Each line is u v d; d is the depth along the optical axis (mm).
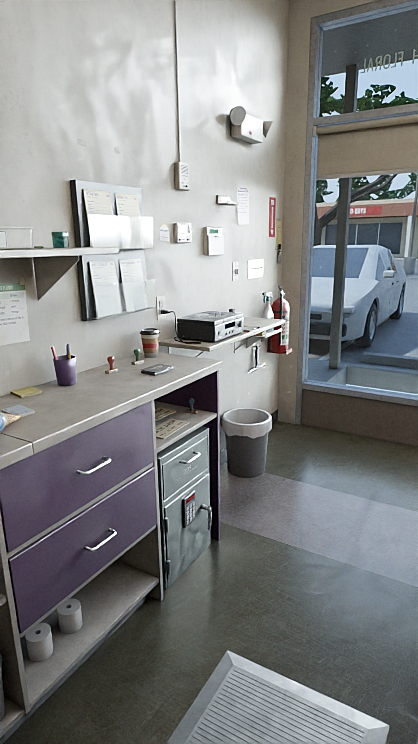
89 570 1515
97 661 1645
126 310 2013
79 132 1747
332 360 5317
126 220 1956
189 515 2029
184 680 1570
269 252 3281
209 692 1520
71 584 1453
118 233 1945
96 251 1544
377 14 2864
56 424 1354
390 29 3764
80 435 1401
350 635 1741
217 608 1877
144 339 2087
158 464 1823
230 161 2682
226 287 2833
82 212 1768
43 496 1311
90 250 1522
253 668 1604
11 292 1588
